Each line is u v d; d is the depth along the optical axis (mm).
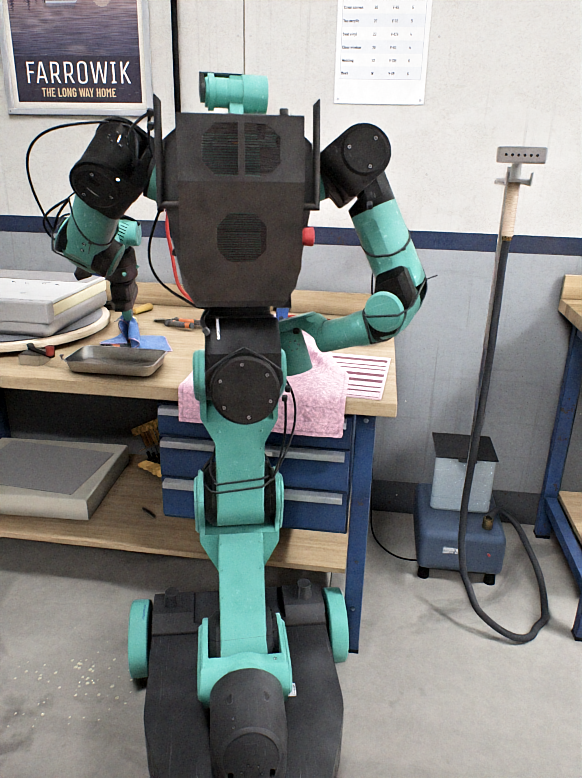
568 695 1654
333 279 2181
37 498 2005
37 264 2313
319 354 1660
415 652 1788
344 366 1677
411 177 2028
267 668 1304
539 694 1656
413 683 1683
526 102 1905
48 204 2226
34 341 1705
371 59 1919
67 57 2038
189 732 1336
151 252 2237
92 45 2015
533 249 2054
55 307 1735
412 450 2371
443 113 1948
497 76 1891
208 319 1074
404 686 1673
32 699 1604
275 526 1424
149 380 1555
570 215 2002
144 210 2186
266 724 1155
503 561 2194
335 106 1983
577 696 1651
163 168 1049
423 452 2368
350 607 1723
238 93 1108
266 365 999
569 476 2321
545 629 1884
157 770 1255
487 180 1999
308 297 2188
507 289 2112
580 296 2060
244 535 1414
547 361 2180
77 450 2304
